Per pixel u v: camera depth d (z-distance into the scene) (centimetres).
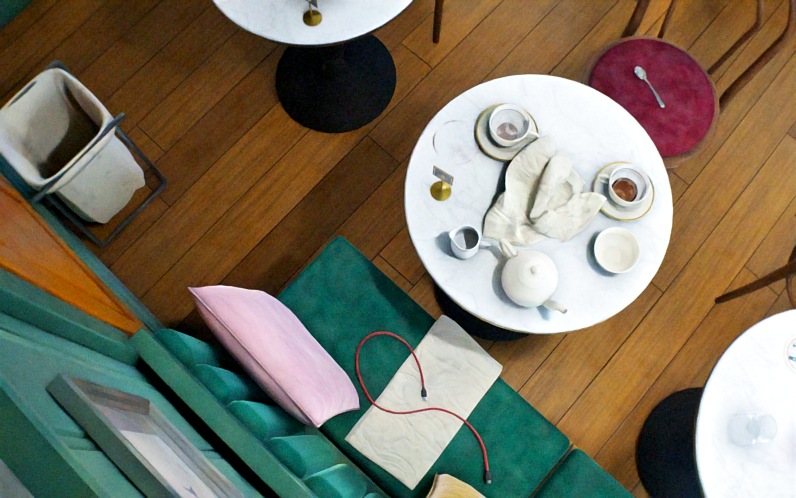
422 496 179.6
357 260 194.9
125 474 77.5
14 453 52.3
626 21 266.8
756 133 255.6
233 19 182.1
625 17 267.3
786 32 182.5
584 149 173.4
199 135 253.8
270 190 248.7
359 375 186.6
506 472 181.1
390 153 252.4
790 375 159.8
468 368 187.6
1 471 45.4
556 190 169.7
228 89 258.4
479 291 164.5
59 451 52.5
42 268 125.9
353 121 253.4
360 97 254.4
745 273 242.3
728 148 253.9
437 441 182.9
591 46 263.9
